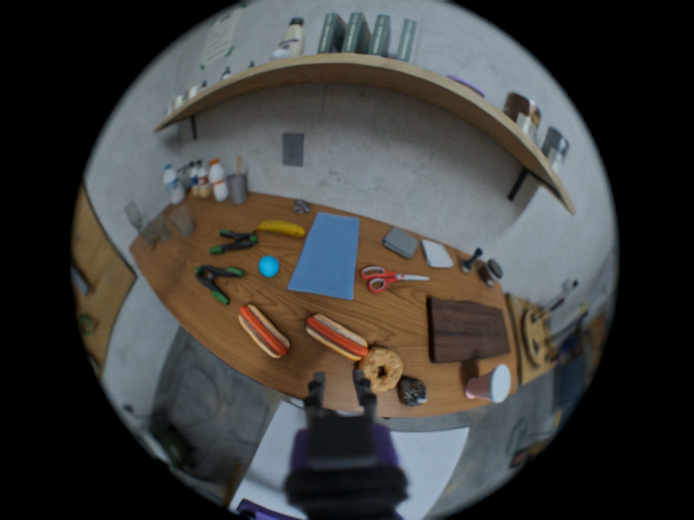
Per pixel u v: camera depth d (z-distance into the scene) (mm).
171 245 347
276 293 336
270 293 333
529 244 390
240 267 360
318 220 505
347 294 351
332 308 337
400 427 672
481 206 403
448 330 308
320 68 151
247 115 348
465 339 293
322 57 117
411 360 279
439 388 234
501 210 374
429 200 465
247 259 380
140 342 297
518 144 129
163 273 279
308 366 251
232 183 458
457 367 265
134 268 324
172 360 563
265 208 532
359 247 469
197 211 479
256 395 713
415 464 100
